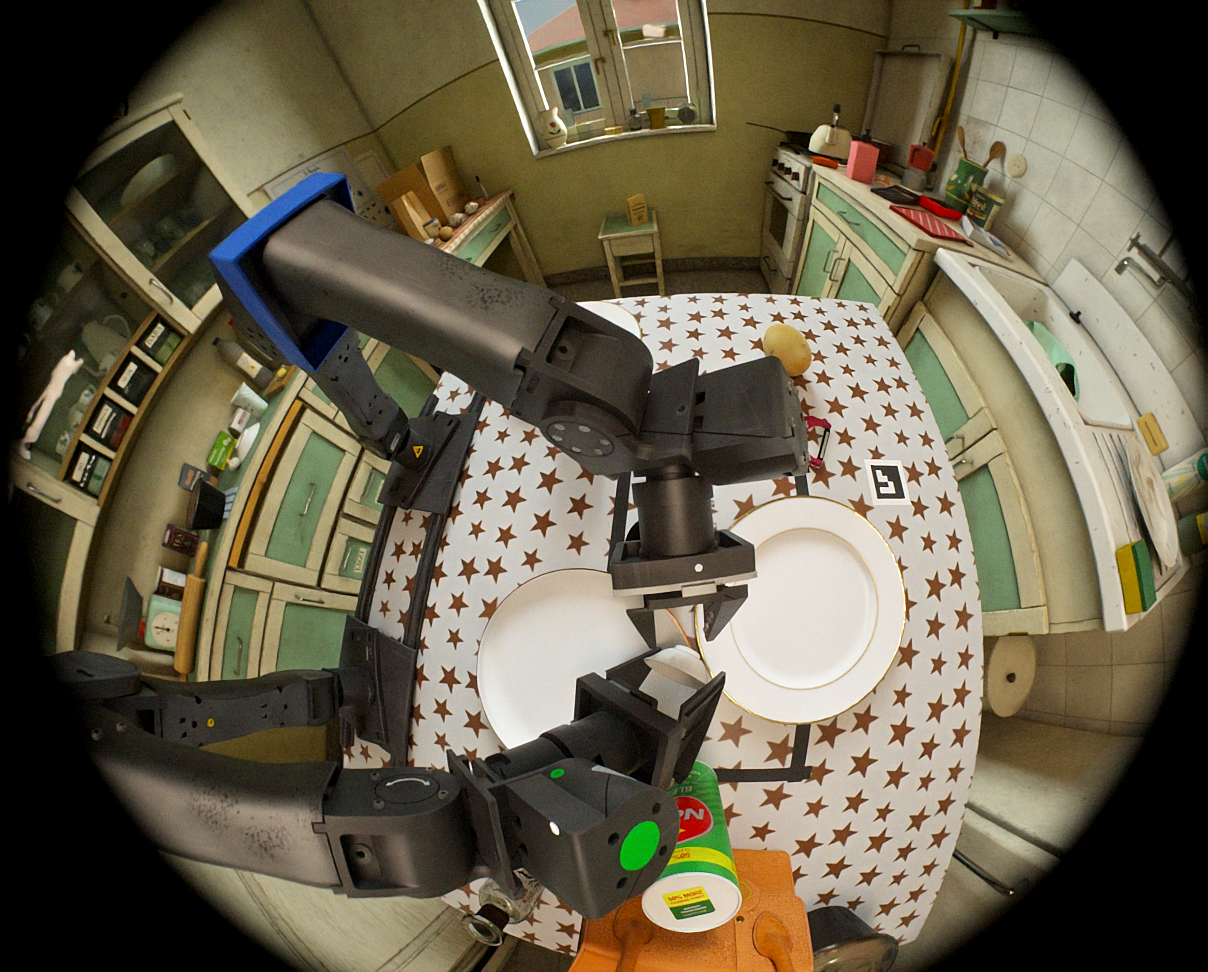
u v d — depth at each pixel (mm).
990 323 276
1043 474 204
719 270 1739
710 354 482
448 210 1157
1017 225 273
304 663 516
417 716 293
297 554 584
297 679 176
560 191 1368
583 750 141
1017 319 232
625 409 141
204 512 342
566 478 428
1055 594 144
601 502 400
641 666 257
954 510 272
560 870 54
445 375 614
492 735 274
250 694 110
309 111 465
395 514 464
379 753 262
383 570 416
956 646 195
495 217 1279
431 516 421
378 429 318
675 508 192
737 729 237
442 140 1015
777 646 268
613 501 397
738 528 330
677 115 944
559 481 428
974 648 182
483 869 60
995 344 292
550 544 386
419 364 1096
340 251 94
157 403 309
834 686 222
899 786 136
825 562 296
